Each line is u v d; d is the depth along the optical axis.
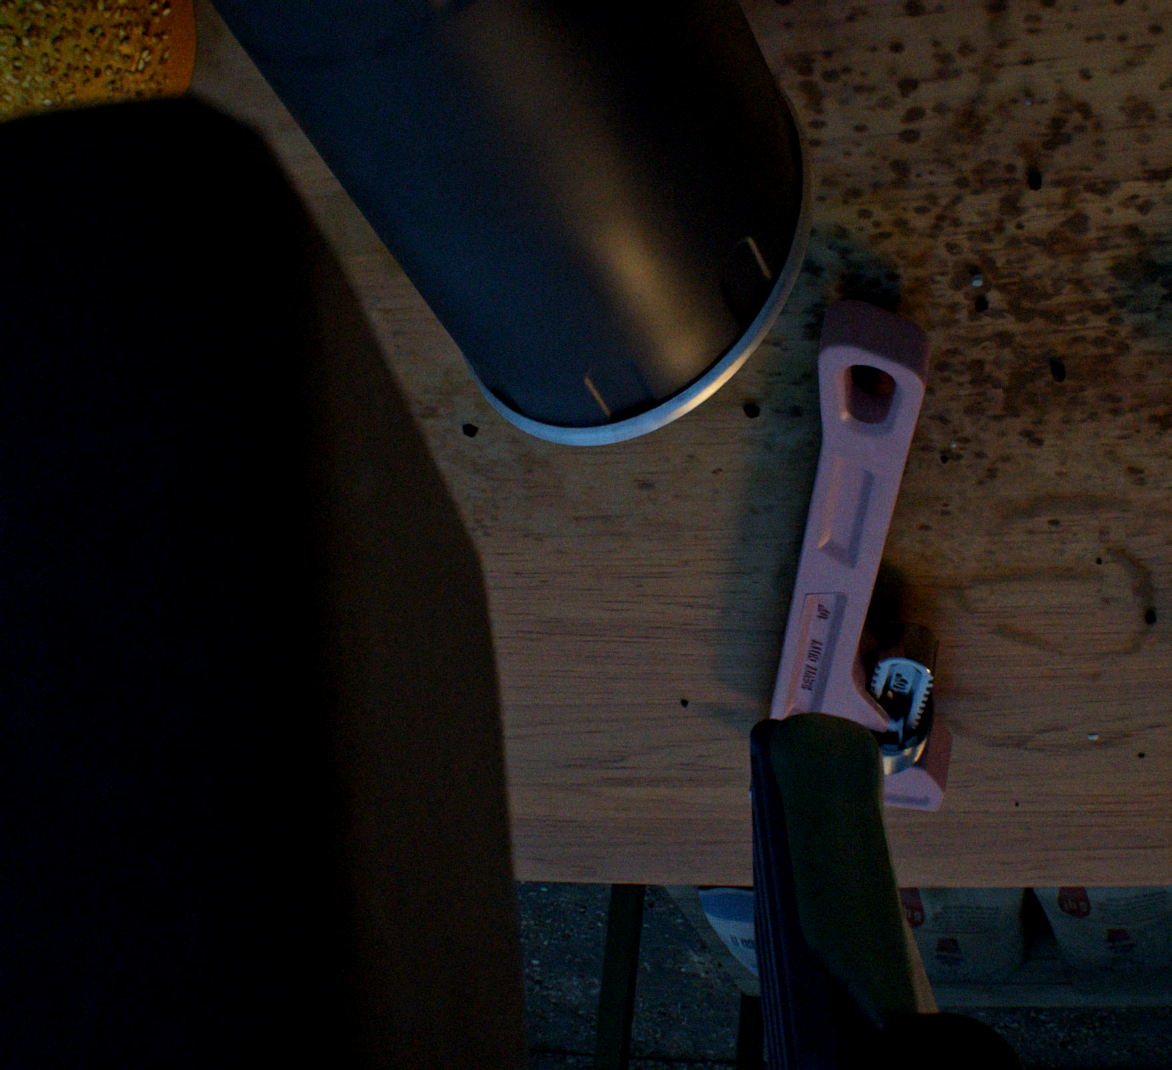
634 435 0.345
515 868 0.821
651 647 0.619
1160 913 2.797
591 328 0.324
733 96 0.320
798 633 0.548
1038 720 0.628
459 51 0.275
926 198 0.415
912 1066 0.144
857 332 0.434
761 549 0.555
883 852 0.170
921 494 0.518
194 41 0.381
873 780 0.179
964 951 2.974
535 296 0.317
